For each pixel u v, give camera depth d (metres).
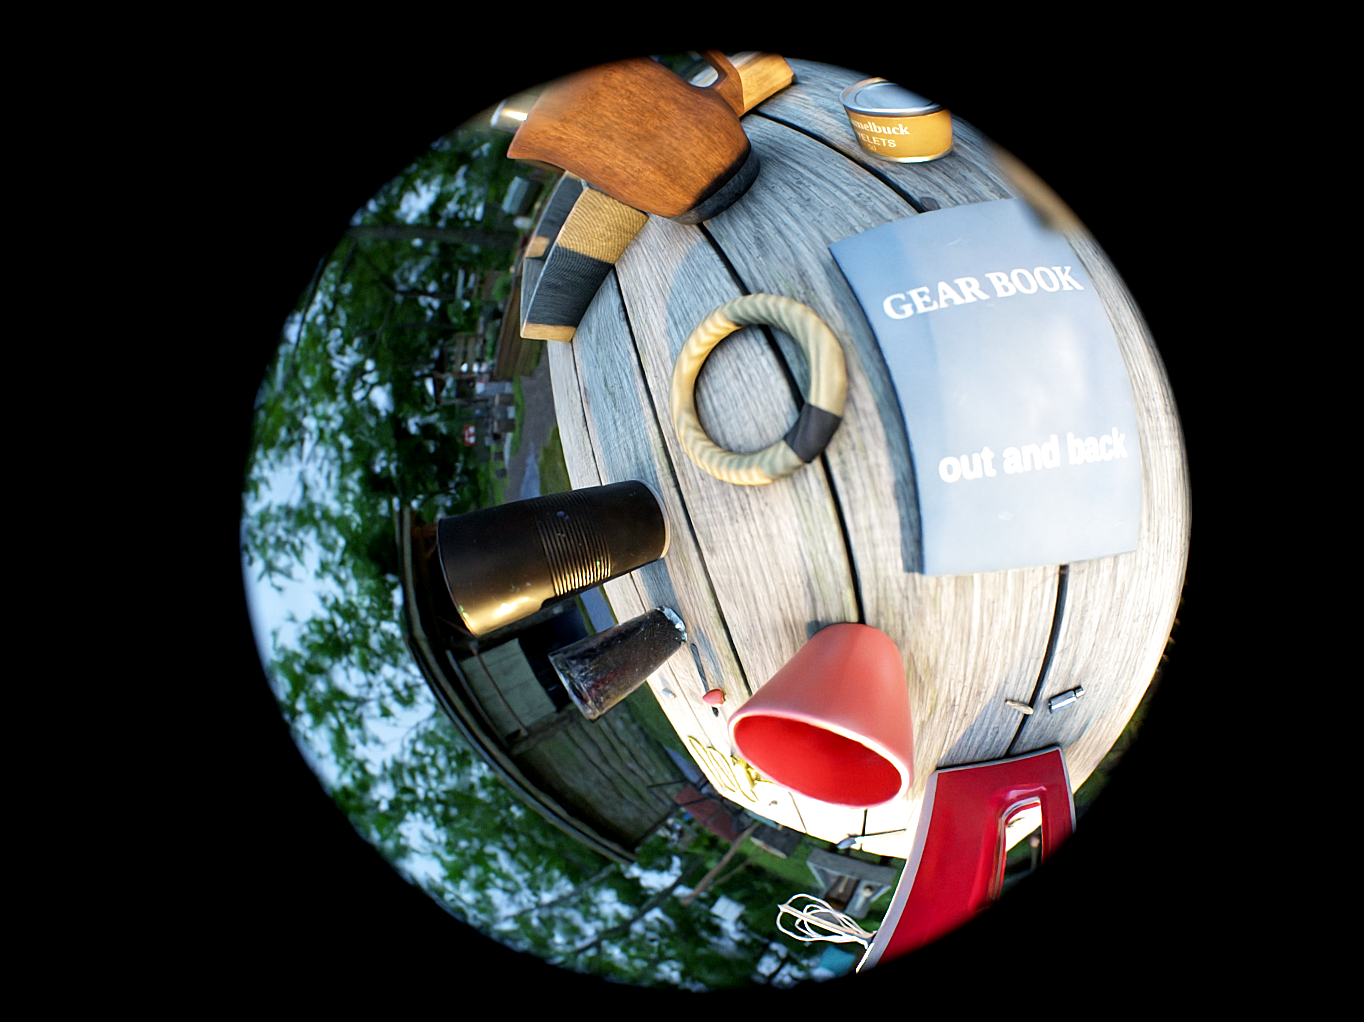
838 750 0.116
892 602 0.132
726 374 0.168
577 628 4.035
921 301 0.069
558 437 1.372
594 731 2.523
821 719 0.075
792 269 0.111
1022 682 0.069
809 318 0.103
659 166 0.059
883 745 0.059
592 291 0.242
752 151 0.059
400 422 8.578
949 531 0.094
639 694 1.663
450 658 1.542
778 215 0.096
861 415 0.121
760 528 0.185
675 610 0.286
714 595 0.241
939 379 0.079
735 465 0.159
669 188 0.081
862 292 0.086
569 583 0.175
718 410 0.181
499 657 1.973
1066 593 0.052
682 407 0.177
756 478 0.153
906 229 0.052
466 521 0.124
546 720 2.144
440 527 0.109
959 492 0.087
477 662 1.784
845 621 0.156
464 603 0.107
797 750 0.125
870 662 0.106
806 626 0.178
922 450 0.095
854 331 0.107
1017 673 0.073
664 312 0.186
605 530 0.195
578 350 0.305
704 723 0.337
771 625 0.200
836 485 0.143
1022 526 0.066
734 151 0.055
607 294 0.233
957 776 0.083
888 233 0.060
